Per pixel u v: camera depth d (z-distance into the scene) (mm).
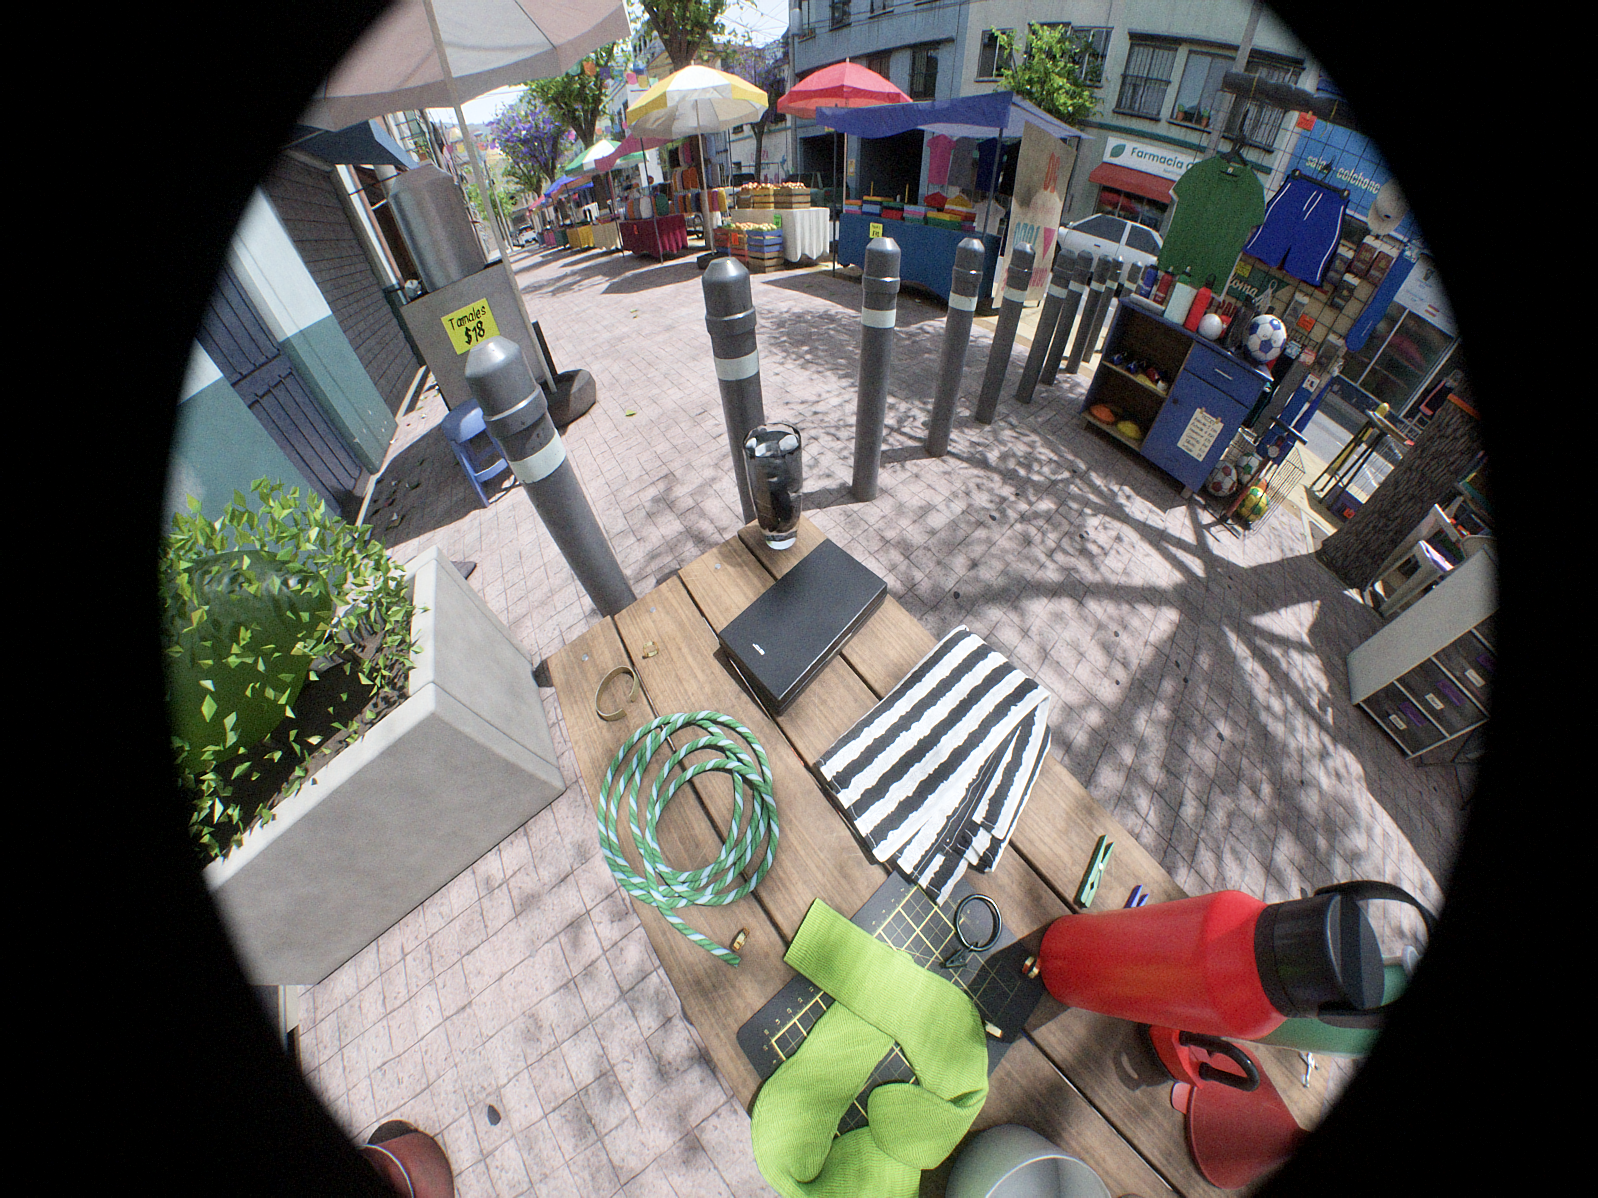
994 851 310
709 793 353
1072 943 227
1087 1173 130
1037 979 250
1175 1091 174
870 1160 170
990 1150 162
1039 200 3004
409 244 1247
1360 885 78
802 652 410
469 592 872
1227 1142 127
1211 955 120
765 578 518
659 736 376
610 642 453
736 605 490
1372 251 815
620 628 465
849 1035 229
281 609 354
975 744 353
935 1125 178
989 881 305
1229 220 1285
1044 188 2925
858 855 323
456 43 991
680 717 385
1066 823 331
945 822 317
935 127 2928
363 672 548
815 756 380
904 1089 201
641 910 285
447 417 1398
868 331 1159
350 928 506
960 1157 173
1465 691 563
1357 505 1853
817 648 413
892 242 975
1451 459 806
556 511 720
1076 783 354
